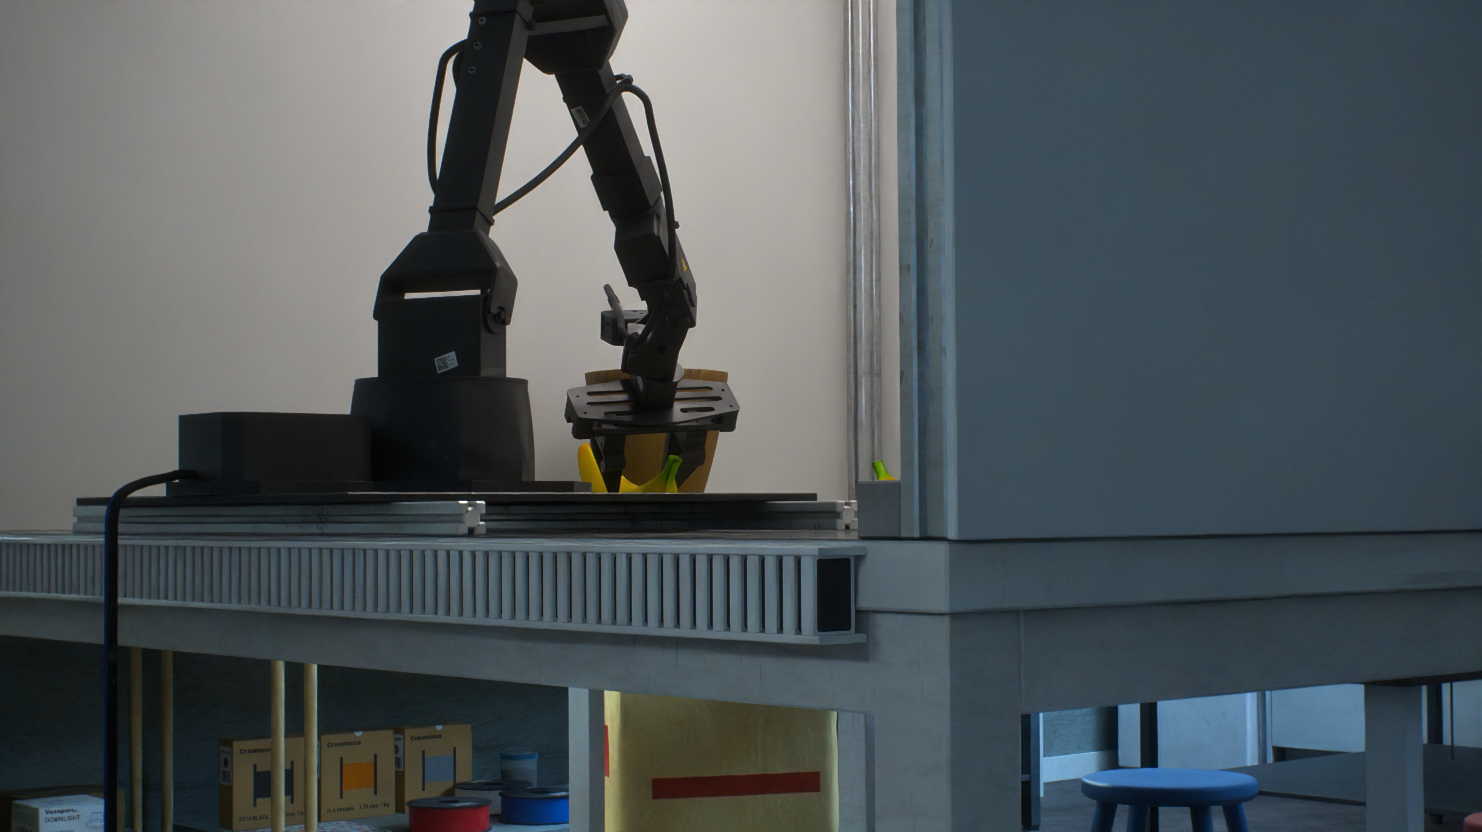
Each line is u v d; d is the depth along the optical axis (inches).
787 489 105.22
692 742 151.30
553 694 246.25
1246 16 45.39
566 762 247.04
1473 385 50.32
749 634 41.66
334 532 56.18
